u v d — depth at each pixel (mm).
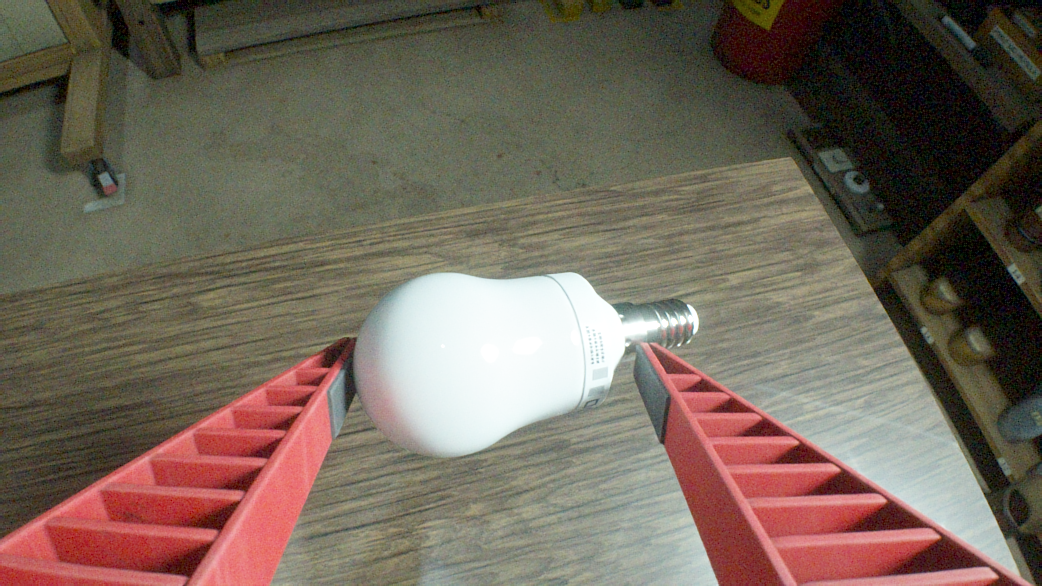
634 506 280
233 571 75
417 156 1308
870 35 1405
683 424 111
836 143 1420
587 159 1352
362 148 1305
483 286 132
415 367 118
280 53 1419
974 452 1086
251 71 1395
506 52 1508
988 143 1182
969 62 884
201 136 1282
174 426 277
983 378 1057
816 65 1609
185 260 321
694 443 105
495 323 124
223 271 320
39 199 1163
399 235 342
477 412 121
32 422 268
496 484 279
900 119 1393
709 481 96
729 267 354
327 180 1252
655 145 1395
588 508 278
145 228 1153
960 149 1254
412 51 1477
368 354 124
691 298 341
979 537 286
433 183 1275
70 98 1114
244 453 101
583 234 355
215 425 104
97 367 286
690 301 339
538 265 342
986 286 1131
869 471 299
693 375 129
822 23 1373
